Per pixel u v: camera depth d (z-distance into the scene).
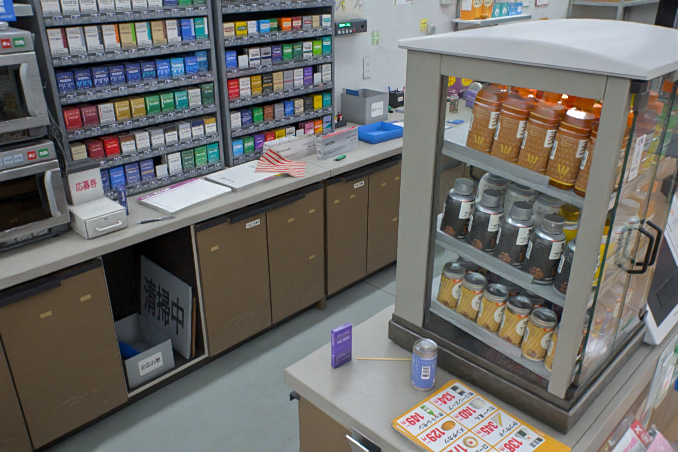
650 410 1.717
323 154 2.773
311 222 2.723
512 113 1.068
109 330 2.114
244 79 2.583
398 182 3.127
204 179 2.507
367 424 1.180
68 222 2.070
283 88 2.760
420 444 1.115
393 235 3.242
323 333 2.825
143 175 2.367
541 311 1.190
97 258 2.017
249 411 2.338
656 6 6.008
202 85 2.440
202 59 2.429
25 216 1.884
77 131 2.117
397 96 3.698
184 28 2.305
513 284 1.269
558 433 1.159
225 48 2.792
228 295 2.483
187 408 2.352
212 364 2.607
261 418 2.303
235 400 2.396
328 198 2.759
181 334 2.477
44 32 1.944
